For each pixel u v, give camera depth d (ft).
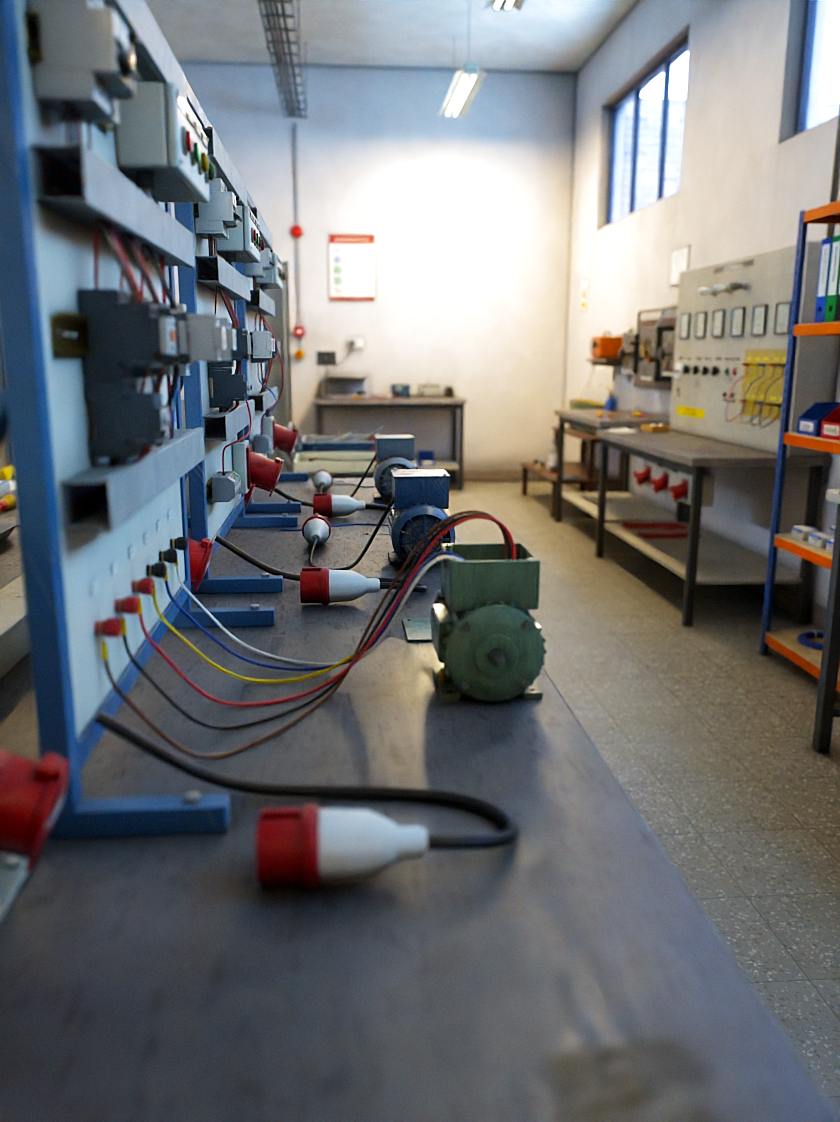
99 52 2.340
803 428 11.978
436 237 28.749
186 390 4.973
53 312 2.487
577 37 24.958
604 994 1.964
